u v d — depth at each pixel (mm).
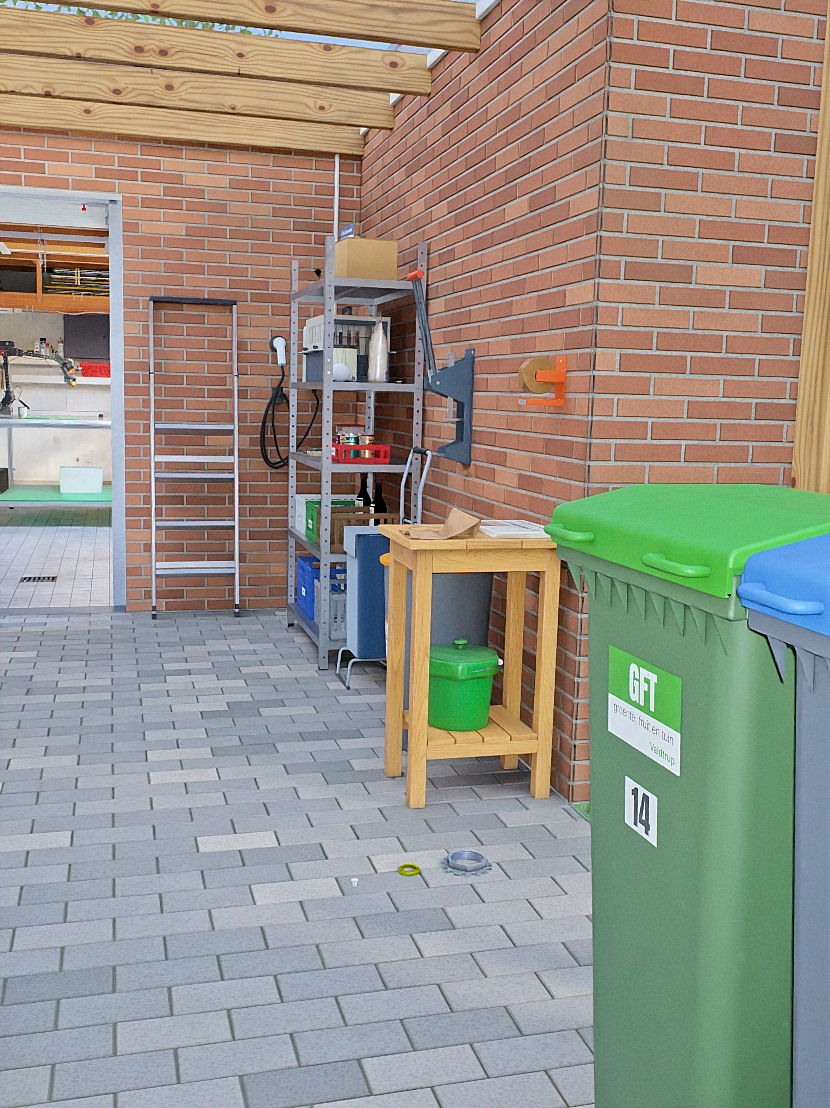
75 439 12318
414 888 2627
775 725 1316
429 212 4513
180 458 5548
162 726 3822
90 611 5734
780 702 1311
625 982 1602
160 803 3114
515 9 3540
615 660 1565
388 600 3609
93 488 9720
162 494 5697
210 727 3831
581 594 3107
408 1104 1824
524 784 3349
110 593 6249
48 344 11948
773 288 3129
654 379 3072
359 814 3073
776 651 1166
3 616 5560
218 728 3817
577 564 1615
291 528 5425
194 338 5623
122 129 5330
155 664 4680
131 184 5432
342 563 5492
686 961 1427
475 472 3984
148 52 4166
